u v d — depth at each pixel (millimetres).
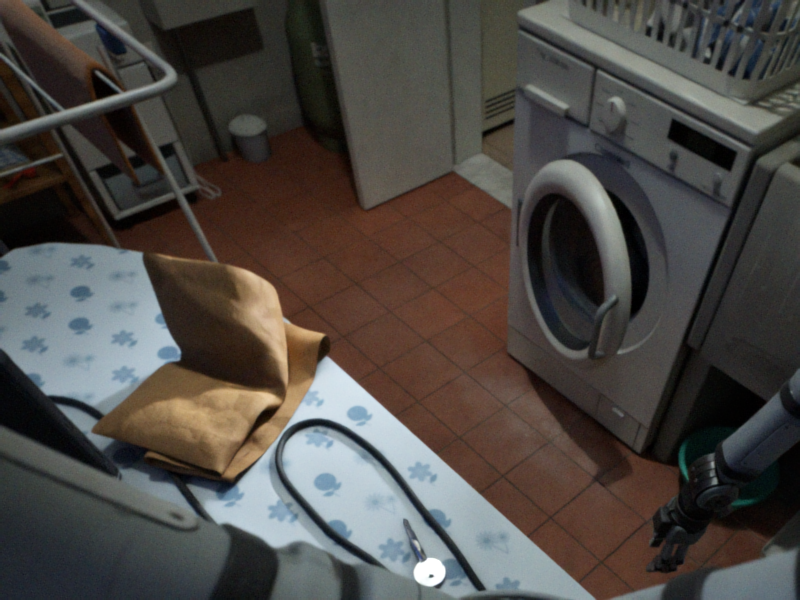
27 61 886
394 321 1899
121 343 583
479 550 490
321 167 2305
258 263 2003
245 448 527
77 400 538
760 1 922
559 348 1462
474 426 1702
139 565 154
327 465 524
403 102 1994
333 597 190
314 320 1881
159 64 769
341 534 490
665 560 936
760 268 1048
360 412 556
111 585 151
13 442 146
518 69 1164
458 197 2256
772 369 1160
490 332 1900
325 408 556
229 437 504
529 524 1547
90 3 1718
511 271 1574
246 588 170
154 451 497
